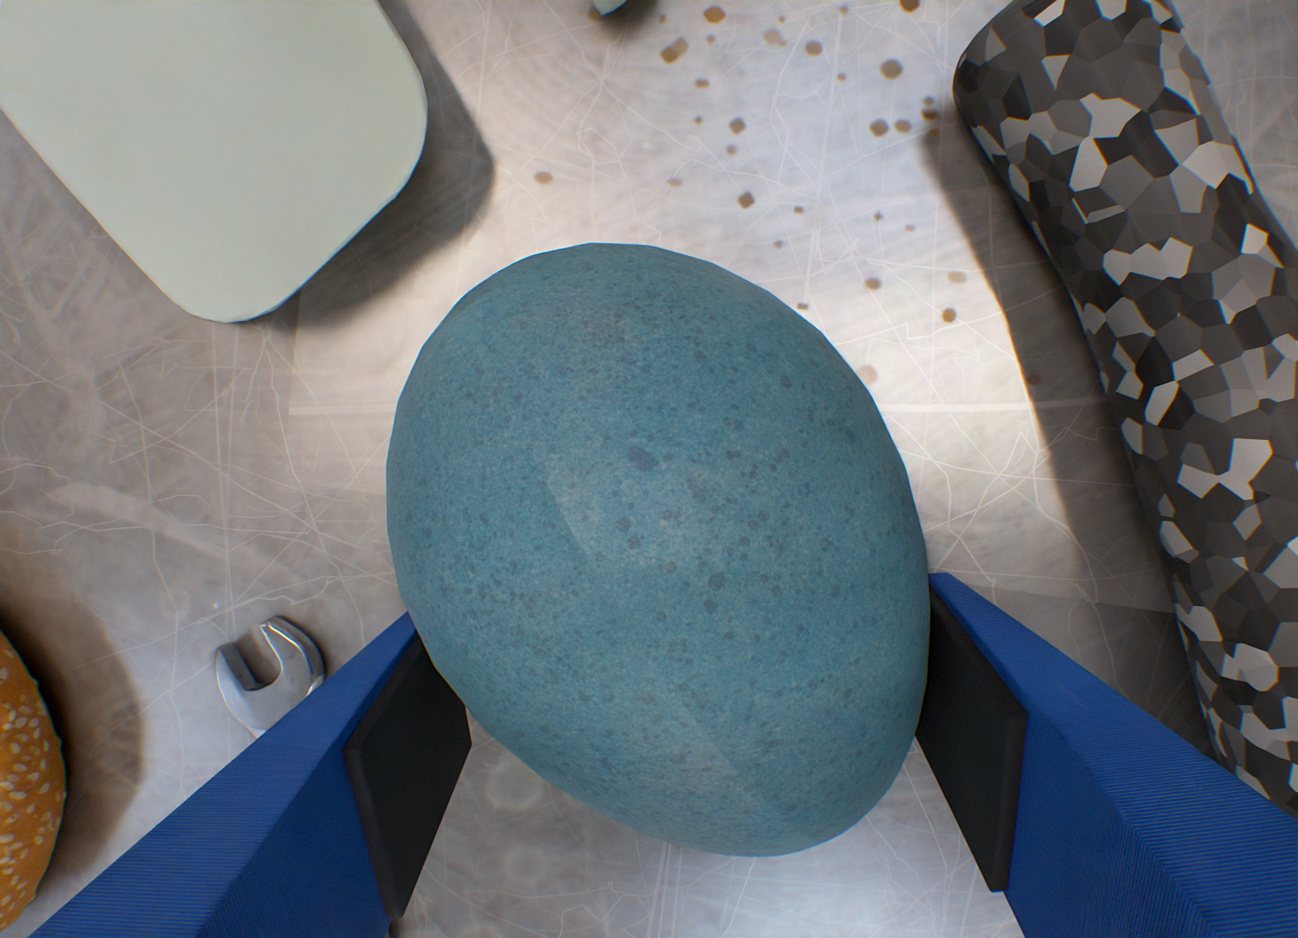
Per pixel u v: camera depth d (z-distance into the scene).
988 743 0.075
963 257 0.118
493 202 0.123
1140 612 0.121
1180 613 0.105
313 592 0.133
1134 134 0.088
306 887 0.064
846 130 0.117
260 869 0.057
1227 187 0.087
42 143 0.111
